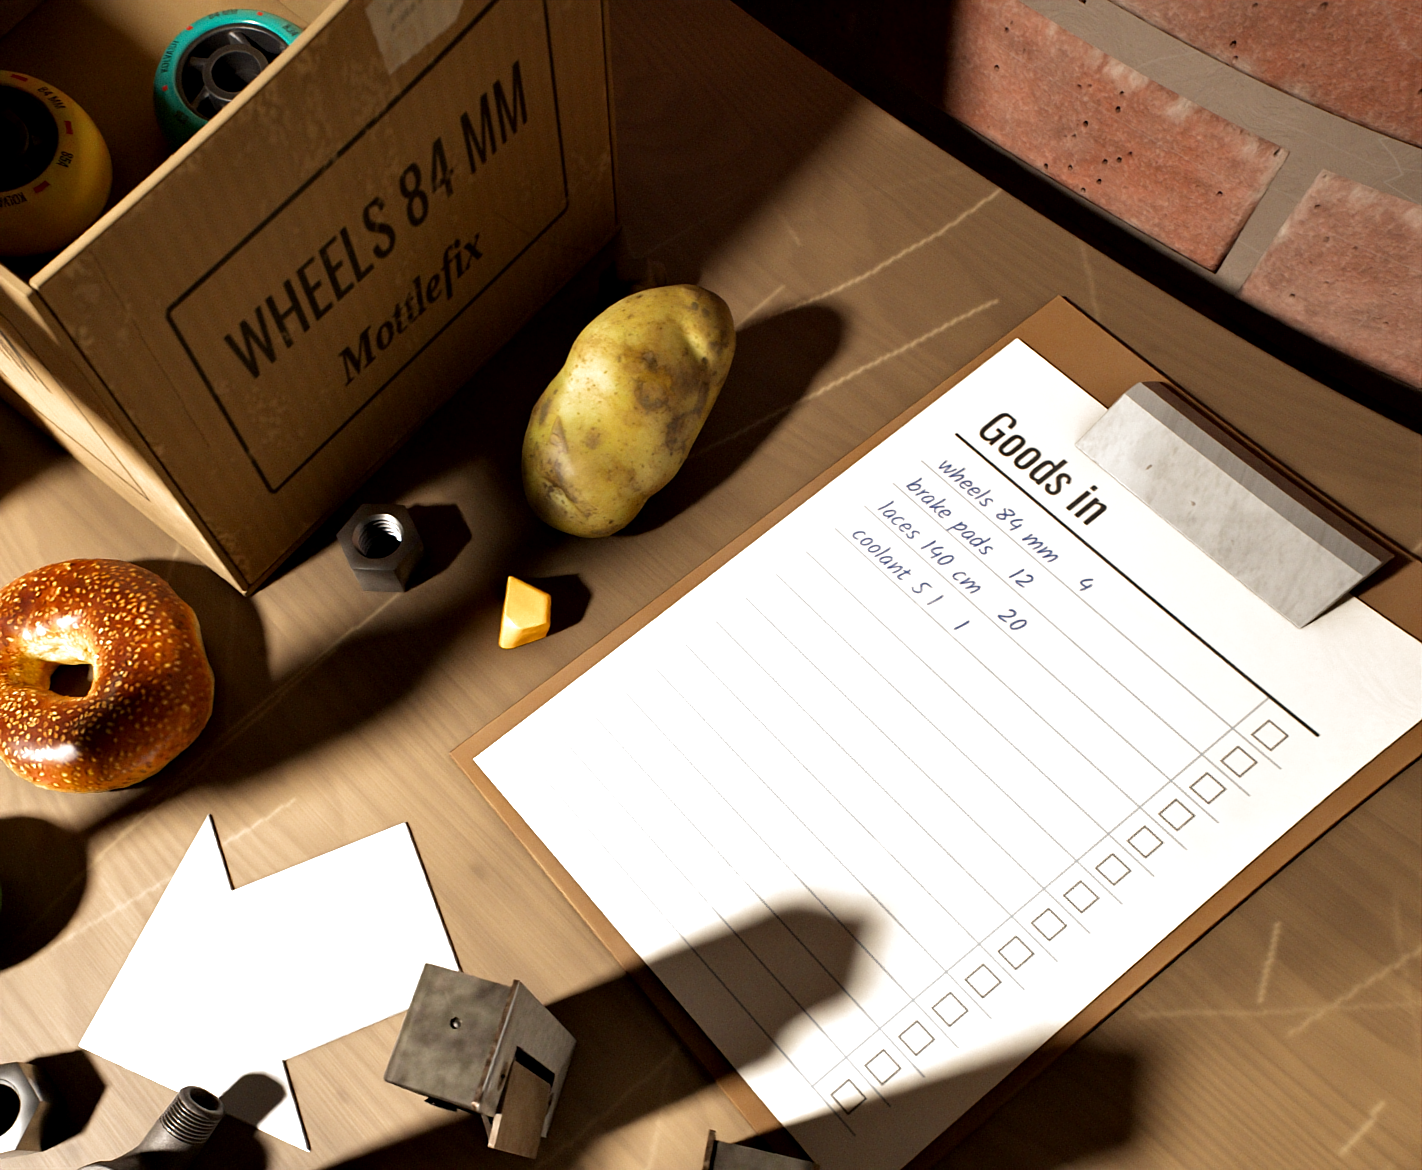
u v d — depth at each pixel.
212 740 0.418
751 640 0.407
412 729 0.412
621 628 0.414
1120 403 0.412
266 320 0.358
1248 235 0.476
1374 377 0.479
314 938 0.388
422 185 0.375
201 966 0.388
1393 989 0.353
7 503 0.461
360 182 0.354
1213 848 0.367
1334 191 0.445
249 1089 0.373
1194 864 0.366
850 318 0.453
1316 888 0.364
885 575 0.410
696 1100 0.360
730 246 0.471
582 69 0.402
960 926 0.366
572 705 0.405
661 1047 0.366
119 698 0.392
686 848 0.383
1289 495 0.392
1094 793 0.377
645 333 0.389
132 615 0.402
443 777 0.405
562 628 0.420
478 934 0.384
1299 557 0.387
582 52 0.397
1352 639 0.386
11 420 0.474
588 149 0.430
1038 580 0.404
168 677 0.397
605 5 0.393
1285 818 0.368
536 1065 0.350
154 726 0.394
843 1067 0.355
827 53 0.571
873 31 0.544
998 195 0.466
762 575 0.415
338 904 0.391
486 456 0.448
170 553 0.446
